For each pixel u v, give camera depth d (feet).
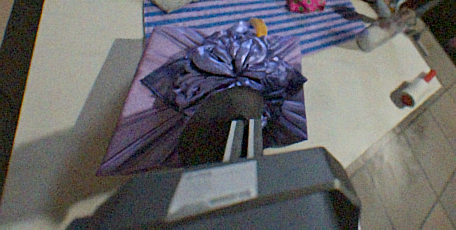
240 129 0.472
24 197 0.857
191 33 1.282
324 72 1.862
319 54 1.955
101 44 1.268
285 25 1.962
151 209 0.243
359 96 1.877
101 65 1.211
